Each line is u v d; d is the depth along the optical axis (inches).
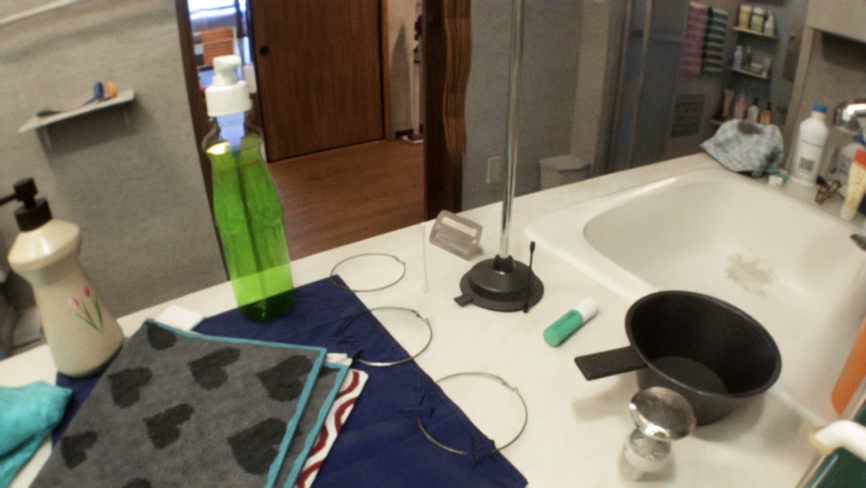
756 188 29.70
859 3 37.24
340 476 11.35
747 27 108.21
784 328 25.81
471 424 12.97
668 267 30.74
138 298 58.43
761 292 28.96
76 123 43.96
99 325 13.43
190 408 12.22
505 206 16.74
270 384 13.23
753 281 29.99
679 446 12.20
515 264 18.51
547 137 90.10
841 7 39.31
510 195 16.49
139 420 11.62
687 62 101.32
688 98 112.32
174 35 46.49
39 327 44.00
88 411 11.39
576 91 88.74
